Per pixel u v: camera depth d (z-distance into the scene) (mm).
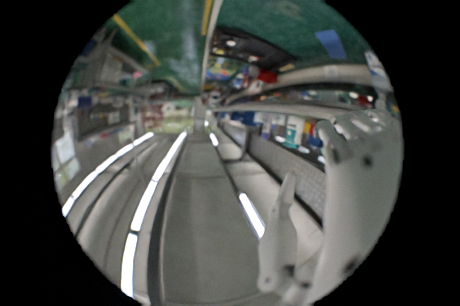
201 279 590
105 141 2367
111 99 785
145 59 1014
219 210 2126
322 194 396
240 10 102
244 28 200
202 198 2424
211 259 997
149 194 1398
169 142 6262
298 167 620
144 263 484
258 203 2408
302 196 547
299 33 132
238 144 1723
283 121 542
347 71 123
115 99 819
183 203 2142
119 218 1008
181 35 686
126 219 1106
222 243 1339
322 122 60
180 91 4714
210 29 214
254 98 1190
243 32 220
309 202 478
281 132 898
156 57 1095
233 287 487
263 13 98
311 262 504
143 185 2305
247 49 355
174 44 864
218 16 137
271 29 171
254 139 1265
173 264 728
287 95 973
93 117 497
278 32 176
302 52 238
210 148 6046
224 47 345
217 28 196
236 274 737
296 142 459
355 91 152
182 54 1230
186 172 3079
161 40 663
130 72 855
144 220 1337
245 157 1458
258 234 444
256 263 923
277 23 128
